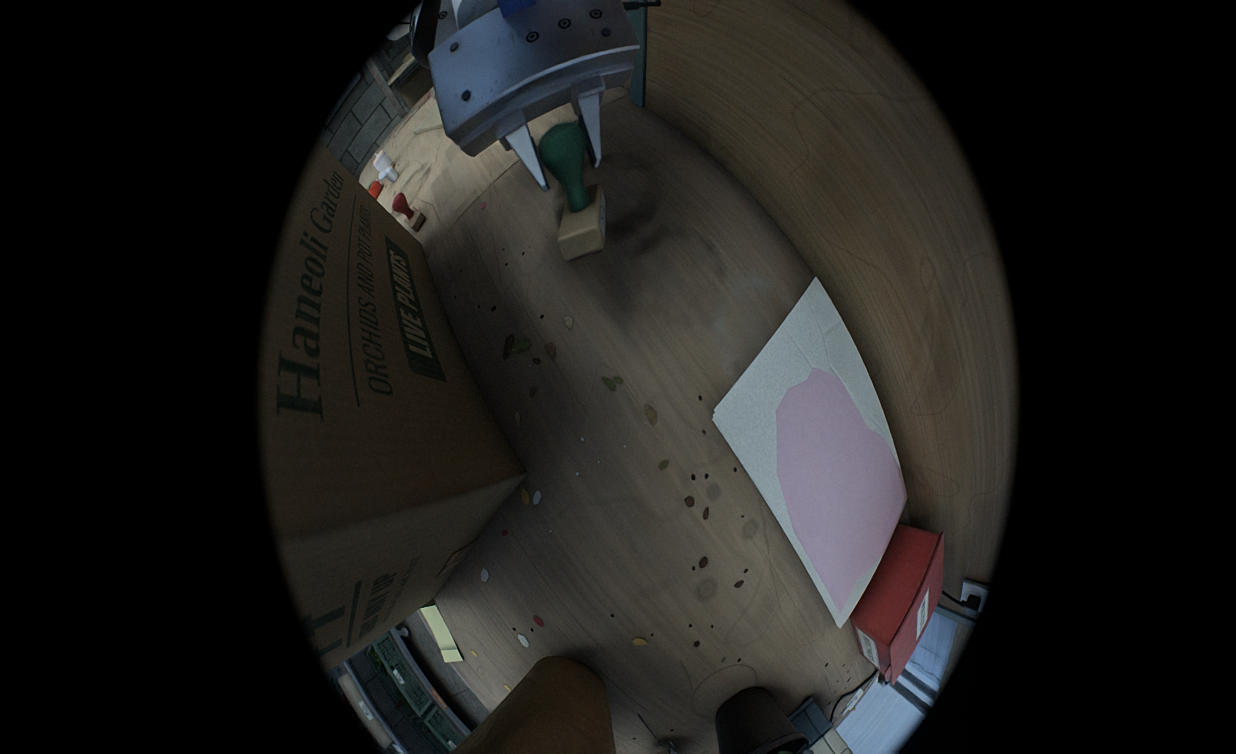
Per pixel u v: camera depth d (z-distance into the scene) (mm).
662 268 254
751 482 233
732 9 81
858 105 73
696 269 255
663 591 222
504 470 191
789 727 119
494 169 276
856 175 124
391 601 94
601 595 221
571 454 235
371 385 84
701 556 225
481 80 61
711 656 212
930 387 139
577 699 152
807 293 236
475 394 220
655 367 244
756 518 229
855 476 216
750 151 218
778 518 222
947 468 126
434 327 200
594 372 243
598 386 242
